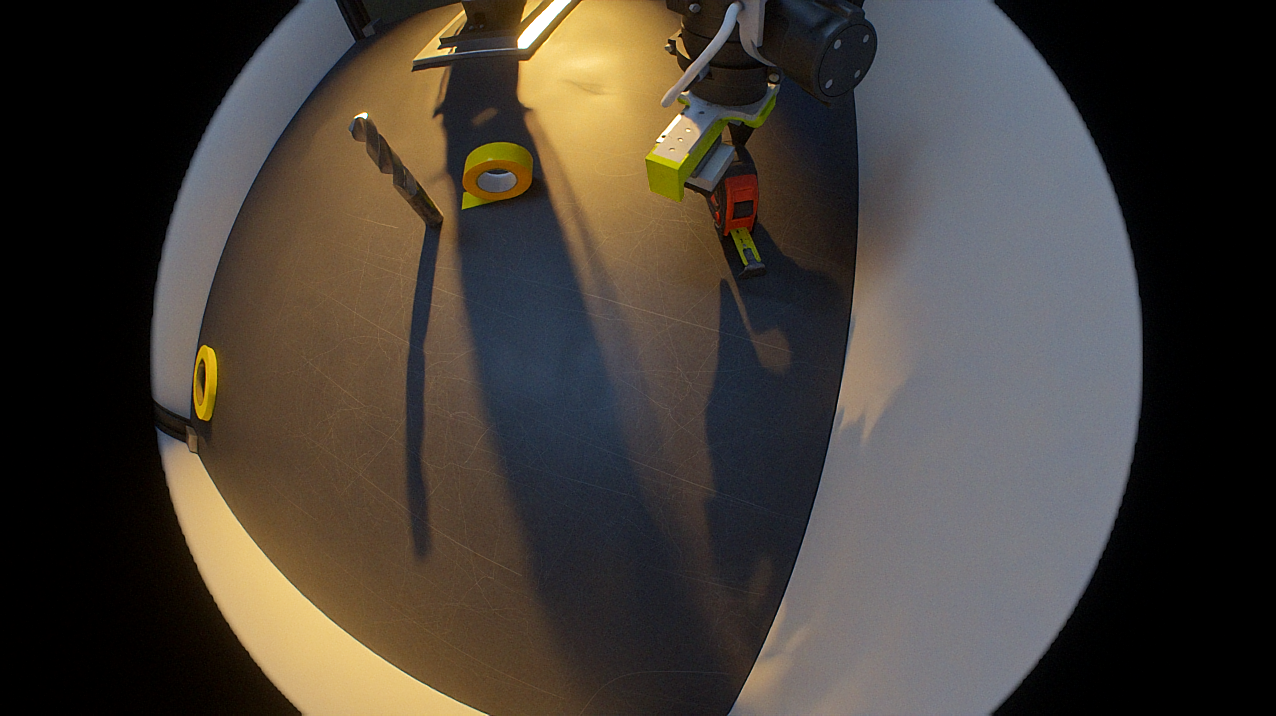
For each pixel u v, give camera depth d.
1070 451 0.074
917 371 0.219
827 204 0.387
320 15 0.316
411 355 0.362
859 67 0.163
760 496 0.332
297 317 0.376
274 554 0.311
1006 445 0.119
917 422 0.205
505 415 0.350
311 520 0.326
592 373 0.356
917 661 0.111
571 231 0.384
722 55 0.203
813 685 0.187
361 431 0.347
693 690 0.293
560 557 0.324
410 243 0.387
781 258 0.375
